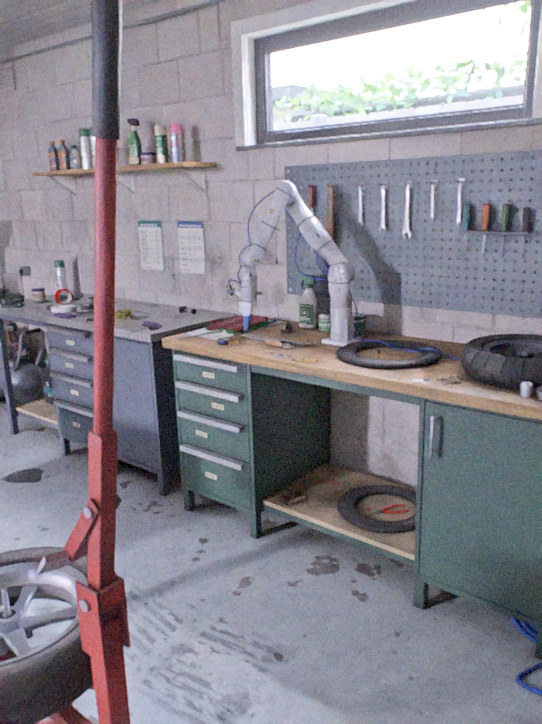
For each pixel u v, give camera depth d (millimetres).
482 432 2037
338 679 2028
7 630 1259
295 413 2943
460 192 2491
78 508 3188
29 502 3267
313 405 3051
